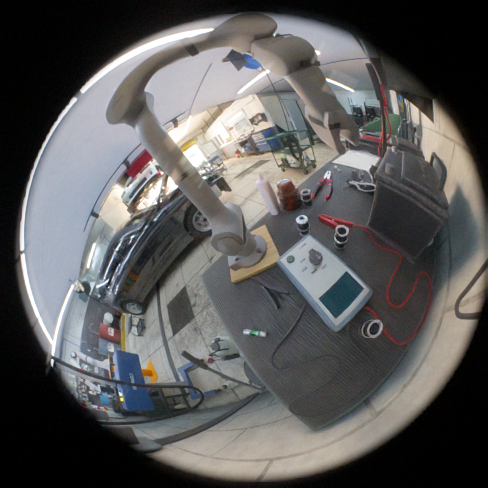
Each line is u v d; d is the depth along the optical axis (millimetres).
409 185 78
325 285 197
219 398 587
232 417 224
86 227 1067
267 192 343
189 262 2028
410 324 75
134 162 1677
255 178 2808
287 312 237
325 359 145
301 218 304
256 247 324
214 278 380
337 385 95
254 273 317
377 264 190
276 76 925
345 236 220
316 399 91
